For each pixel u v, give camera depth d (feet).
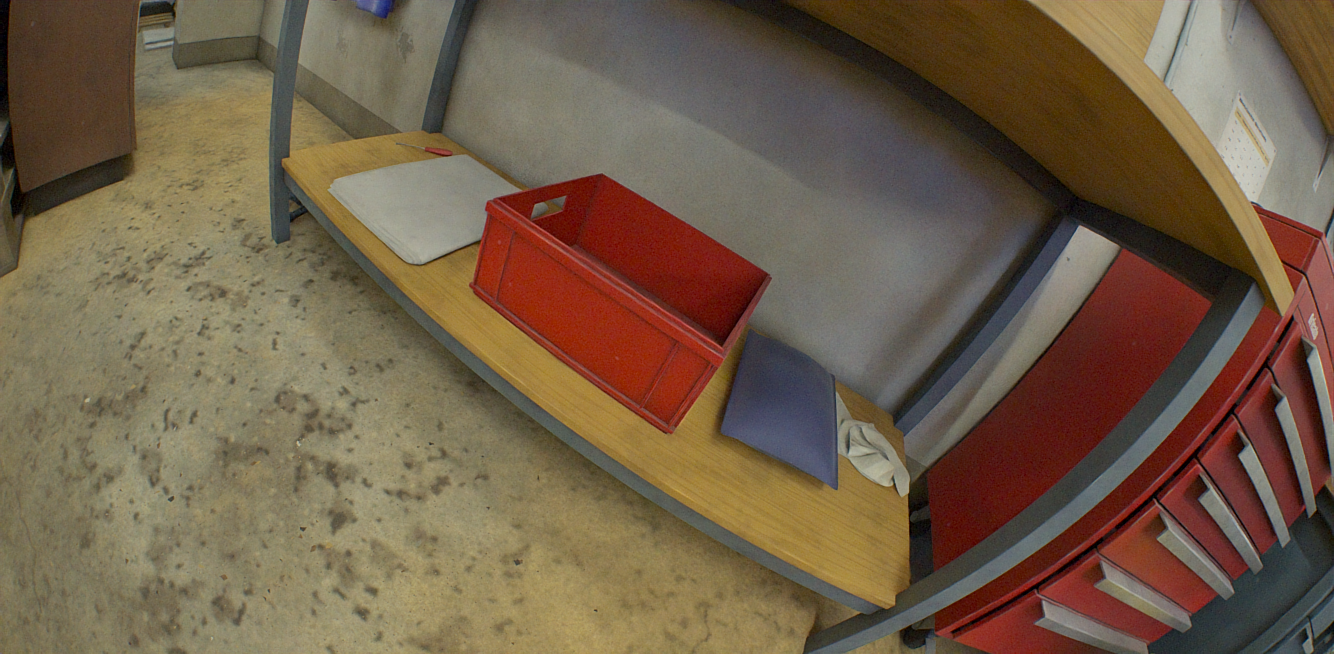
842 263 2.705
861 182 2.482
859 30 1.838
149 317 1.366
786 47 2.348
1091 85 0.709
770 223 2.794
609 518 2.164
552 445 2.400
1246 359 0.688
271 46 4.469
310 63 4.107
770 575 2.213
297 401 1.745
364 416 1.928
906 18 1.265
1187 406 0.716
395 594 1.325
